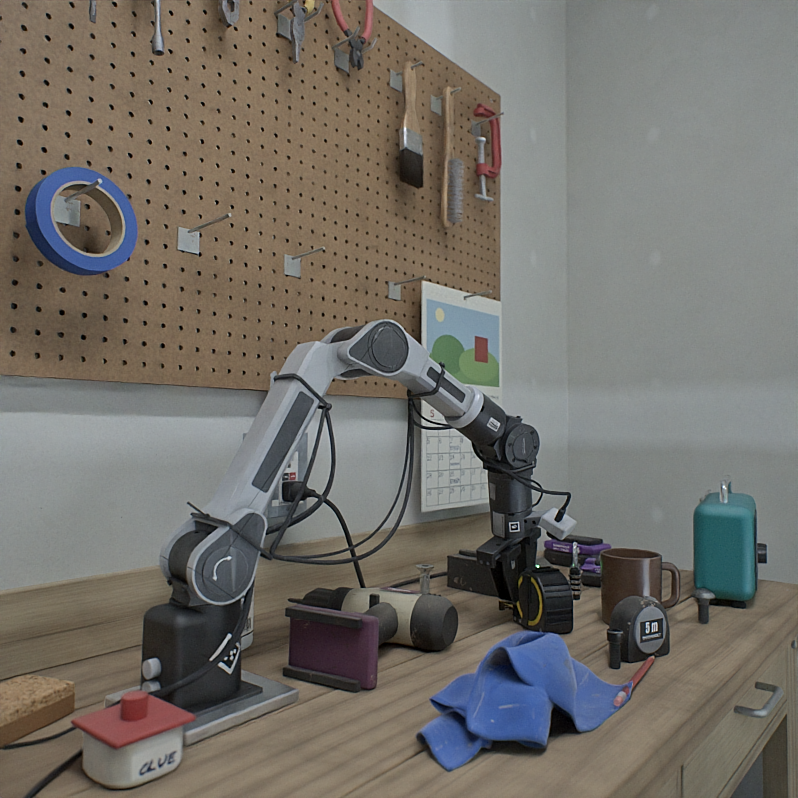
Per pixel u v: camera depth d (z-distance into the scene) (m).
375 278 1.202
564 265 1.819
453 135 1.329
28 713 0.603
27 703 0.602
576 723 0.606
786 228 1.505
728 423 1.562
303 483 0.696
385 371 0.760
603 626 0.952
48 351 0.774
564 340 1.808
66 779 0.528
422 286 1.257
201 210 0.933
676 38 1.673
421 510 1.236
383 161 1.227
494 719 0.587
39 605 0.764
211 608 0.647
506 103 1.610
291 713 0.654
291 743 0.592
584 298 1.793
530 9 1.712
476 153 1.460
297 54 1.020
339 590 0.909
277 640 0.878
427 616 0.826
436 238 1.343
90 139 0.818
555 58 1.810
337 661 0.727
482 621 0.972
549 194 1.764
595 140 1.793
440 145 1.361
